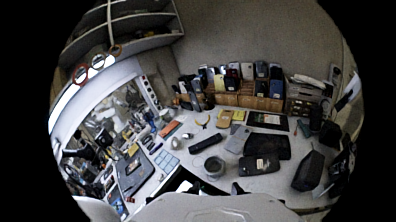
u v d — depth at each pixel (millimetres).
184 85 713
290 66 334
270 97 409
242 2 214
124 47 269
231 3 247
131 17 191
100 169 173
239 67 548
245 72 505
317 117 186
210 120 537
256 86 430
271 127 361
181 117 650
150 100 677
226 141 388
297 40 204
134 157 400
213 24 414
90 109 254
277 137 303
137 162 359
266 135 332
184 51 685
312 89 216
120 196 181
